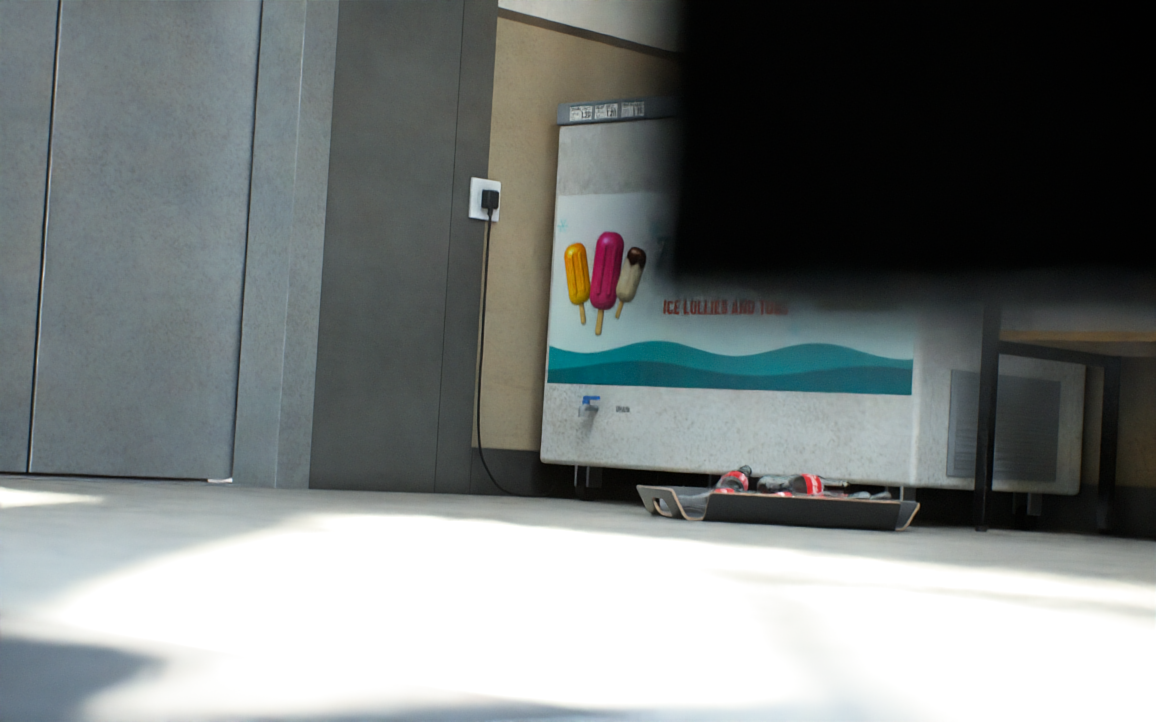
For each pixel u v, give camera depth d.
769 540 3.177
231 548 2.137
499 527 3.066
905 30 0.142
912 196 0.141
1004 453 4.466
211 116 4.470
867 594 1.998
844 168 0.145
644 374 4.714
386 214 4.640
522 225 4.928
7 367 4.143
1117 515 4.658
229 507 3.219
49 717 0.831
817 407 4.410
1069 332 0.133
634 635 1.406
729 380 4.561
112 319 4.309
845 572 2.377
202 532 2.421
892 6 0.143
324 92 4.498
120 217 4.318
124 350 4.330
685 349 4.644
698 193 0.153
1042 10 0.135
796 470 4.434
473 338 4.827
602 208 4.824
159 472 4.394
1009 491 4.512
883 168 0.142
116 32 4.303
